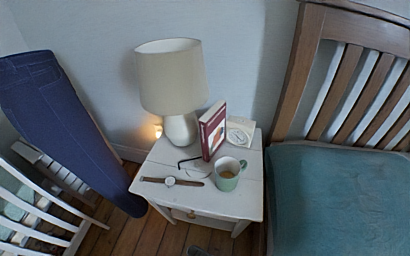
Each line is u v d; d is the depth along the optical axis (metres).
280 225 0.356
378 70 0.330
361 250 0.219
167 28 0.493
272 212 0.465
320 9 0.281
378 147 0.507
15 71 0.254
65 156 0.429
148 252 0.734
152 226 0.856
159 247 0.758
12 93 0.265
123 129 0.992
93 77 0.732
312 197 0.347
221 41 0.487
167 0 0.425
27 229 0.361
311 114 0.581
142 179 0.504
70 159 0.446
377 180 0.335
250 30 0.439
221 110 0.482
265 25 0.416
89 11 0.483
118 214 0.909
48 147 0.381
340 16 0.283
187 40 0.461
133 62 0.619
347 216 0.288
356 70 0.409
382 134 0.525
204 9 0.426
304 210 0.331
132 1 0.441
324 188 0.360
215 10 0.422
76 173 0.490
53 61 0.374
